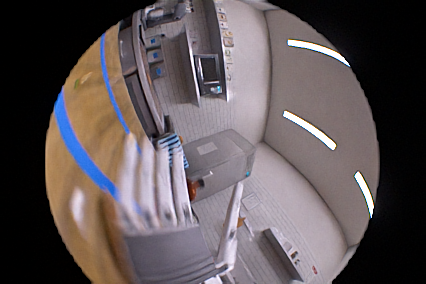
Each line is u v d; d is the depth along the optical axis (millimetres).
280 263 800
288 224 1204
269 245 1067
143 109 633
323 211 1074
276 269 749
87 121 90
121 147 239
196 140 1789
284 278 570
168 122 1408
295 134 1658
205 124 1706
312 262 523
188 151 1601
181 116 1440
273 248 1015
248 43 864
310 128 1215
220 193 1824
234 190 152
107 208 98
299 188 1584
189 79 971
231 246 93
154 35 425
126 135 287
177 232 71
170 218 86
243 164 1578
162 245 57
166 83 1025
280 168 2004
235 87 1437
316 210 1161
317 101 874
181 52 771
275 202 1529
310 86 842
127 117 314
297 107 1338
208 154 1495
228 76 1109
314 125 1148
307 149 1483
